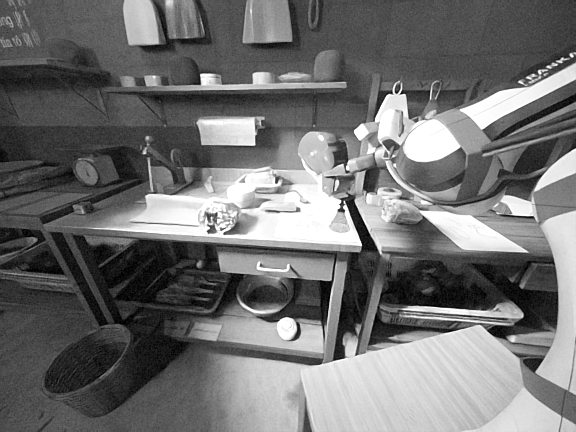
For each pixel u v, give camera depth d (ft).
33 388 3.152
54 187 3.915
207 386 3.166
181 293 3.949
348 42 3.124
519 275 2.392
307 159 1.934
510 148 0.650
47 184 3.884
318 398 1.019
